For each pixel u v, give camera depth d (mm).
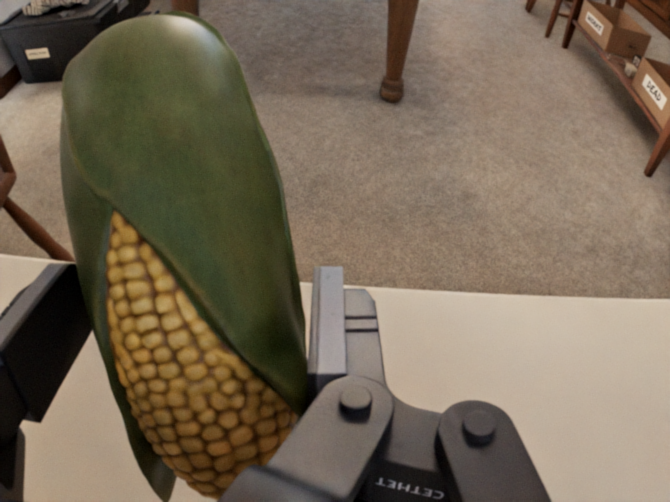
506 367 251
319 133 1616
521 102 1854
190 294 91
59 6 1732
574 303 282
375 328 93
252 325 95
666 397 234
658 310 279
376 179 1468
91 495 189
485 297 283
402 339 261
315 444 62
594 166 1598
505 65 2085
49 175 1426
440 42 2195
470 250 1292
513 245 1310
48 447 201
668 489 197
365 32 2212
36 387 86
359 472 58
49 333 94
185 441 91
